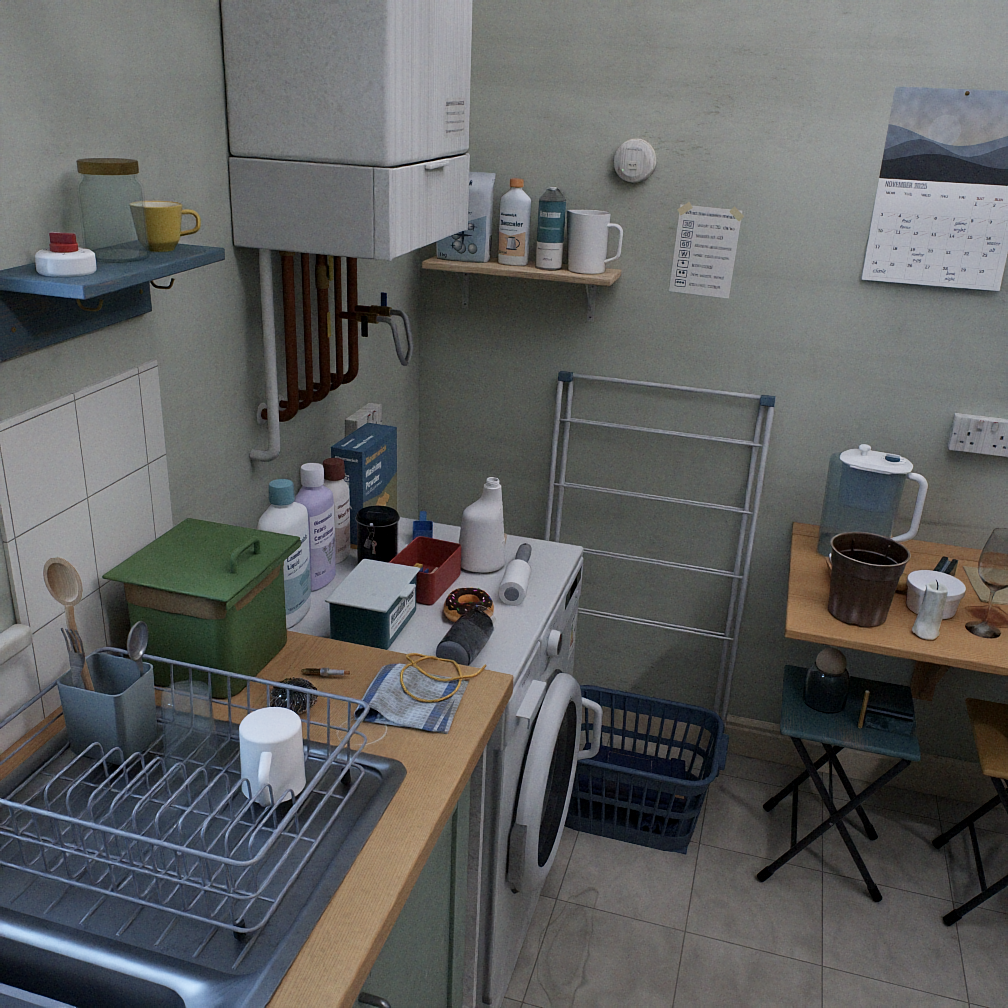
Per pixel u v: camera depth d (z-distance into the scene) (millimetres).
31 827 1269
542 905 2375
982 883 2344
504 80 2445
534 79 2424
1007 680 2639
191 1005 1028
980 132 2200
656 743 2973
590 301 2550
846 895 2444
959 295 2333
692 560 2768
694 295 2504
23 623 1392
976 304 2330
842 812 2336
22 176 1279
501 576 2069
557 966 2214
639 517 2766
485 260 2528
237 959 1093
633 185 2449
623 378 2634
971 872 2534
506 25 2398
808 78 2258
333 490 2030
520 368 2706
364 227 1693
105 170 1287
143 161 1506
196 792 1338
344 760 1403
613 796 2581
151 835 1265
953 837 2651
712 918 2360
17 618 1385
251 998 1038
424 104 1745
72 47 1330
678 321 2539
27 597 1392
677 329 2547
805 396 2518
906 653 2067
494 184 2544
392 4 1559
